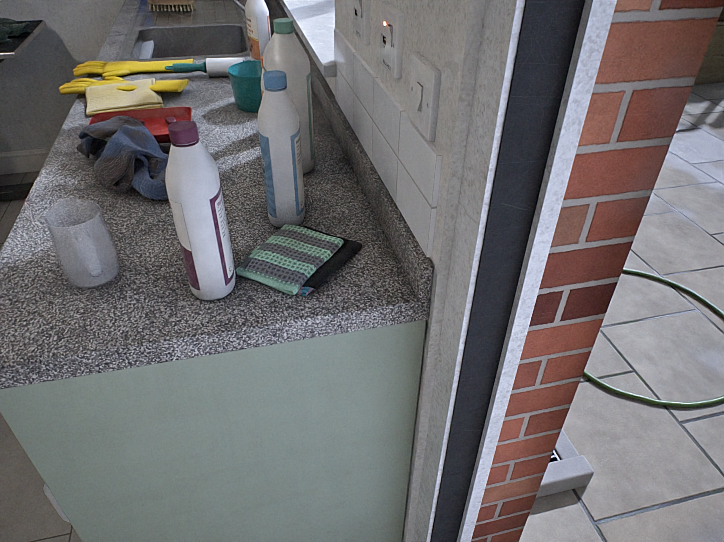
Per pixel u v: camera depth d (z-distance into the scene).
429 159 0.673
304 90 0.964
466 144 0.614
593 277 0.805
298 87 0.954
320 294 0.769
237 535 1.012
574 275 0.792
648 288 2.242
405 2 0.700
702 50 0.616
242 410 0.807
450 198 0.655
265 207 0.959
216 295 0.748
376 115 0.892
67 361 0.674
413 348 0.817
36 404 0.703
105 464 0.805
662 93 0.638
